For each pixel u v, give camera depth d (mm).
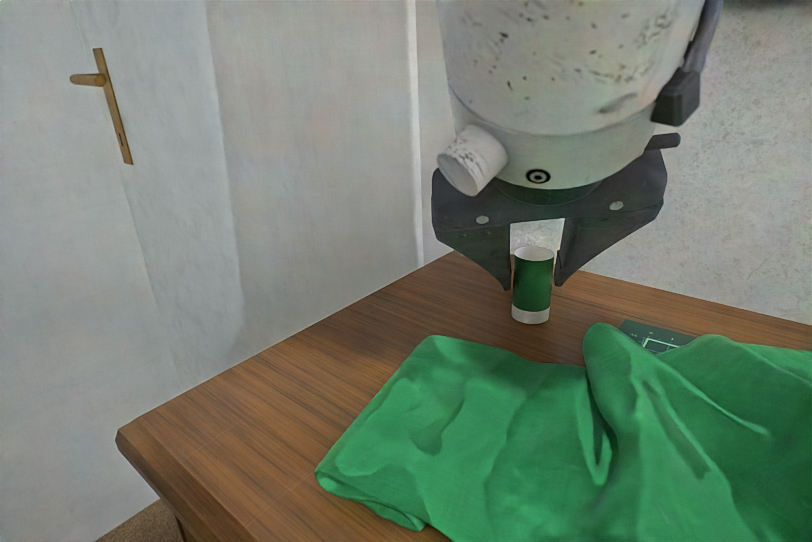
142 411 1224
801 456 197
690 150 347
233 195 739
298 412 264
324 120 550
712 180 345
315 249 646
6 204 921
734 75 317
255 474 225
